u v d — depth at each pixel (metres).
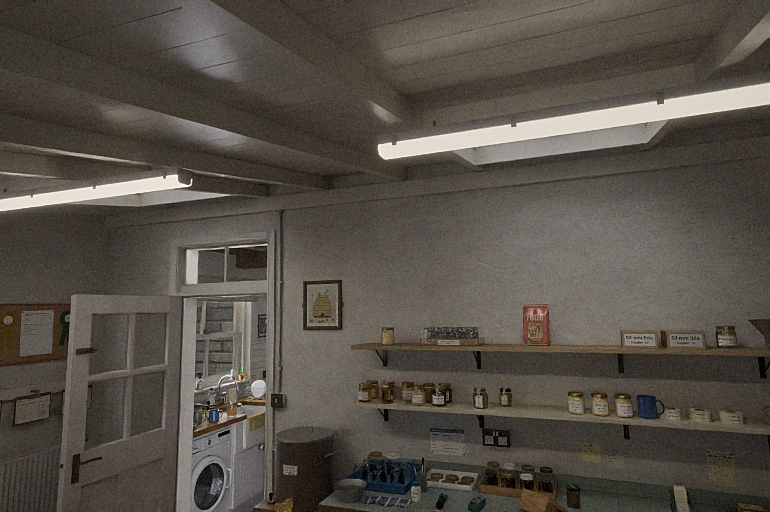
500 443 2.639
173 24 0.928
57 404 3.475
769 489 2.245
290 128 1.775
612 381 2.510
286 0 0.867
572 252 2.643
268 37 0.824
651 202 2.529
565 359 2.601
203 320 5.023
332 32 1.010
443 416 2.807
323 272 3.187
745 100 1.197
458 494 2.451
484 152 2.567
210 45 1.031
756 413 2.288
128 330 3.185
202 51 1.059
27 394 3.279
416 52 1.153
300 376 3.169
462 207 2.892
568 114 1.330
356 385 3.022
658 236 2.501
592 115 1.310
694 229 2.448
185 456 3.601
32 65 0.934
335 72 1.056
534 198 2.744
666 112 1.256
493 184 2.789
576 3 0.968
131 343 3.181
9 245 3.246
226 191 2.990
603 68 1.388
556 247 2.675
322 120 1.718
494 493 2.437
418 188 2.953
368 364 3.007
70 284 3.609
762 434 2.081
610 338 2.533
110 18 0.891
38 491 3.277
